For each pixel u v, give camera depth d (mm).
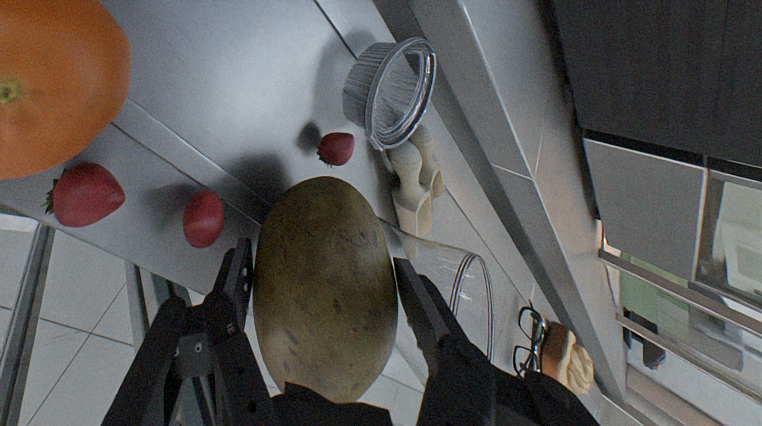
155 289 227
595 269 578
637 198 429
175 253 135
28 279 513
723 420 897
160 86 131
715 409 914
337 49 204
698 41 246
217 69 149
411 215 218
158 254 130
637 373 1027
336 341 102
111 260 874
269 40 169
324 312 106
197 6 142
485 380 75
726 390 923
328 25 199
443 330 90
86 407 832
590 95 350
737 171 313
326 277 110
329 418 70
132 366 85
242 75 157
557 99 378
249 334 1163
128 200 123
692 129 303
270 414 68
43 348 776
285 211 139
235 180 151
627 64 296
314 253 116
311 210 132
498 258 392
